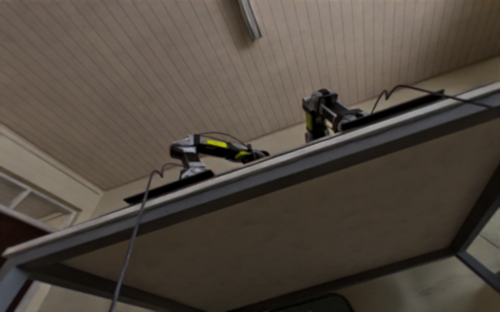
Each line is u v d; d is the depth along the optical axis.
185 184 0.473
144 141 2.552
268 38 2.041
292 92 2.456
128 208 0.448
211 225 0.513
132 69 2.019
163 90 2.196
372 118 0.440
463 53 2.496
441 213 0.689
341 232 0.657
